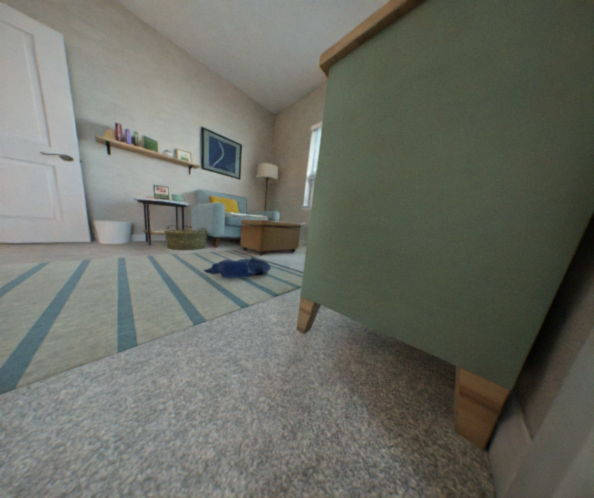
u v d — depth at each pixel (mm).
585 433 110
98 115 1424
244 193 2548
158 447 192
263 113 2496
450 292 218
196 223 1871
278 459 188
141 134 1631
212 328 410
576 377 124
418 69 225
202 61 1834
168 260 1022
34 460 176
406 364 337
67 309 443
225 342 365
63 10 1215
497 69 180
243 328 418
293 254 1557
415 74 228
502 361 191
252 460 186
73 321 396
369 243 285
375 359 345
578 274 173
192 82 1826
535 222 170
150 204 1789
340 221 319
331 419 231
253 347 356
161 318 431
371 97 267
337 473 181
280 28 1478
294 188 2453
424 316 239
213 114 2033
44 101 1167
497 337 193
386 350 373
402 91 239
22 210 1194
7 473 166
